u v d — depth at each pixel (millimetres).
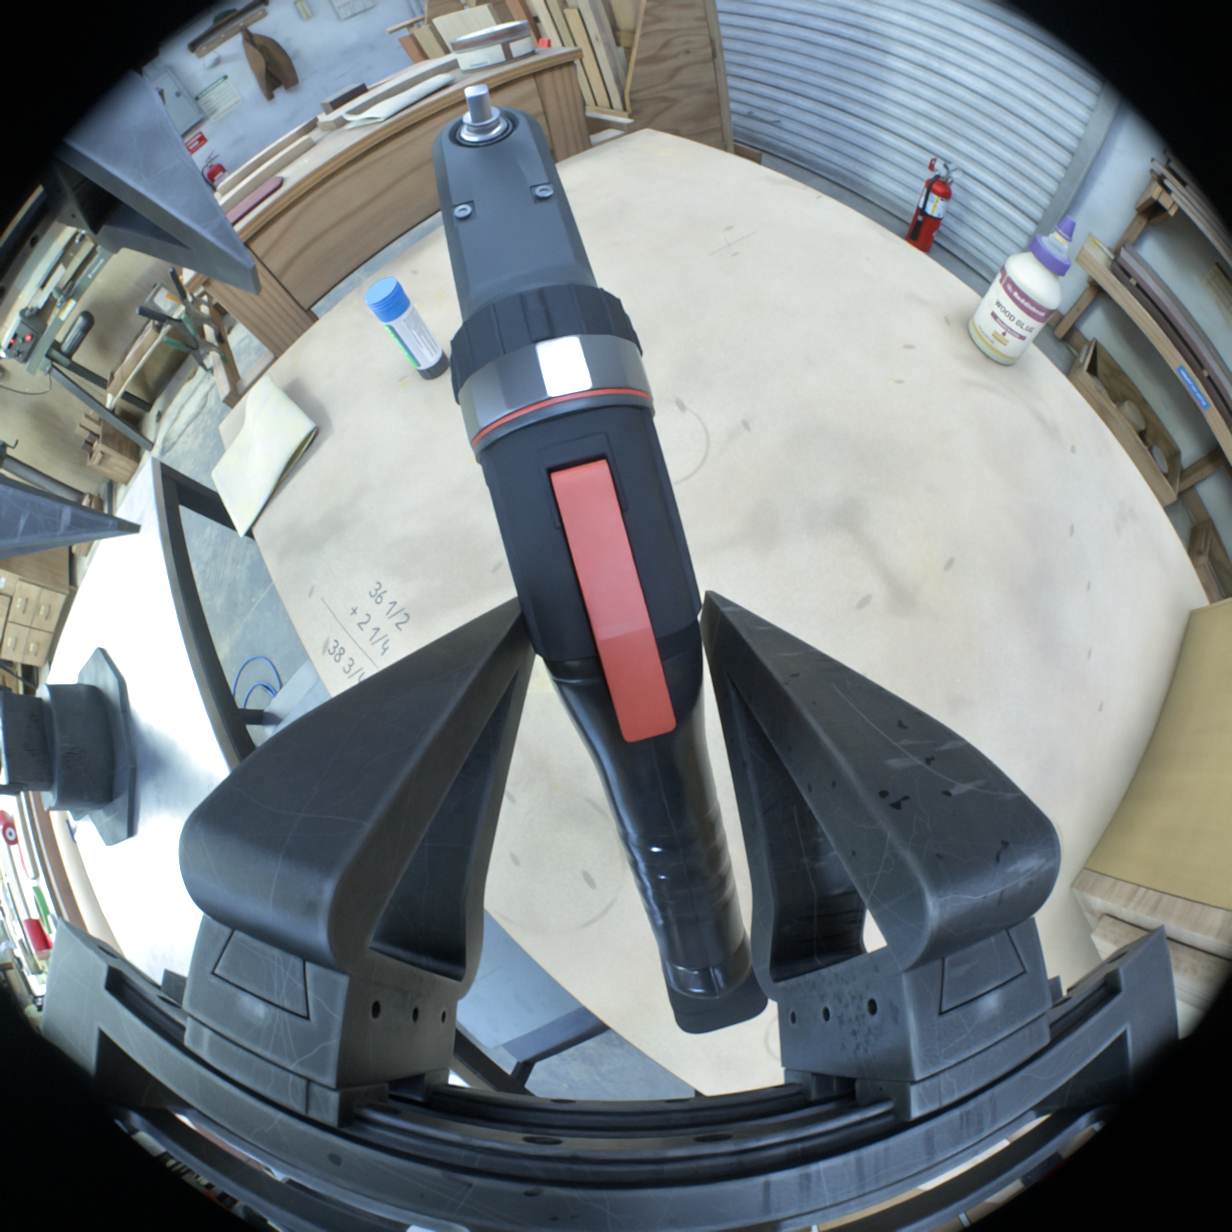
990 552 247
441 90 276
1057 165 457
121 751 251
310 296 395
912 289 297
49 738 187
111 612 297
